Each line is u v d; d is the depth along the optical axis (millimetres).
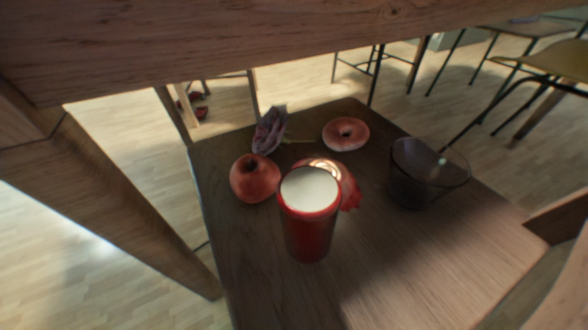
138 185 920
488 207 291
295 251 195
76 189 219
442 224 273
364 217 283
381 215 285
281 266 239
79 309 589
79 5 153
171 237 371
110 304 596
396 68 1862
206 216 289
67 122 210
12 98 160
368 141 403
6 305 600
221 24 199
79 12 155
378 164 356
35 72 164
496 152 1032
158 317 572
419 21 305
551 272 635
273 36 227
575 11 2484
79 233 759
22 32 149
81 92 184
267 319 204
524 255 243
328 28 249
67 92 180
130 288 625
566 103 1363
